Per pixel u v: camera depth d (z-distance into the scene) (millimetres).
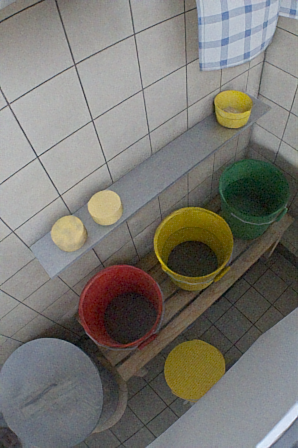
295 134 1130
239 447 152
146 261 1399
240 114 909
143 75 706
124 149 842
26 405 929
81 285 1181
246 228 1284
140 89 730
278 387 202
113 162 845
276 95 1079
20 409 922
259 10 391
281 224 1426
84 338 1581
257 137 1319
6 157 596
